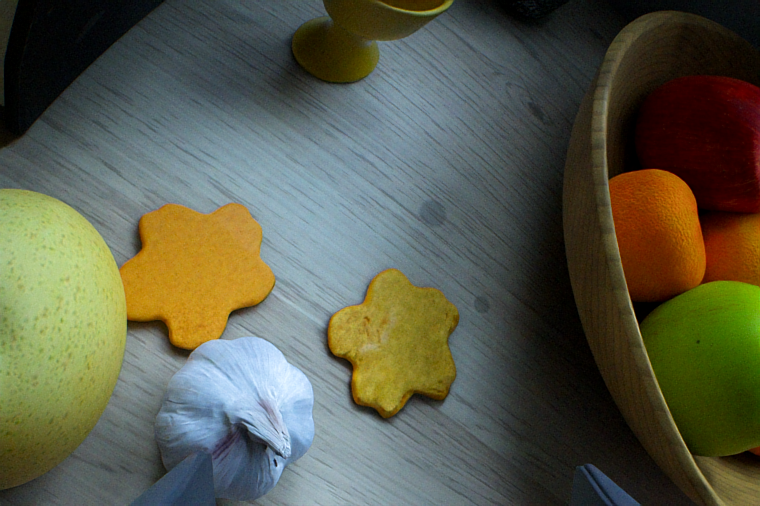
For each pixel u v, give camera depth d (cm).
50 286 10.5
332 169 21.1
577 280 21.3
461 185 24.1
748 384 21.0
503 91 24.7
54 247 10.6
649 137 23.9
